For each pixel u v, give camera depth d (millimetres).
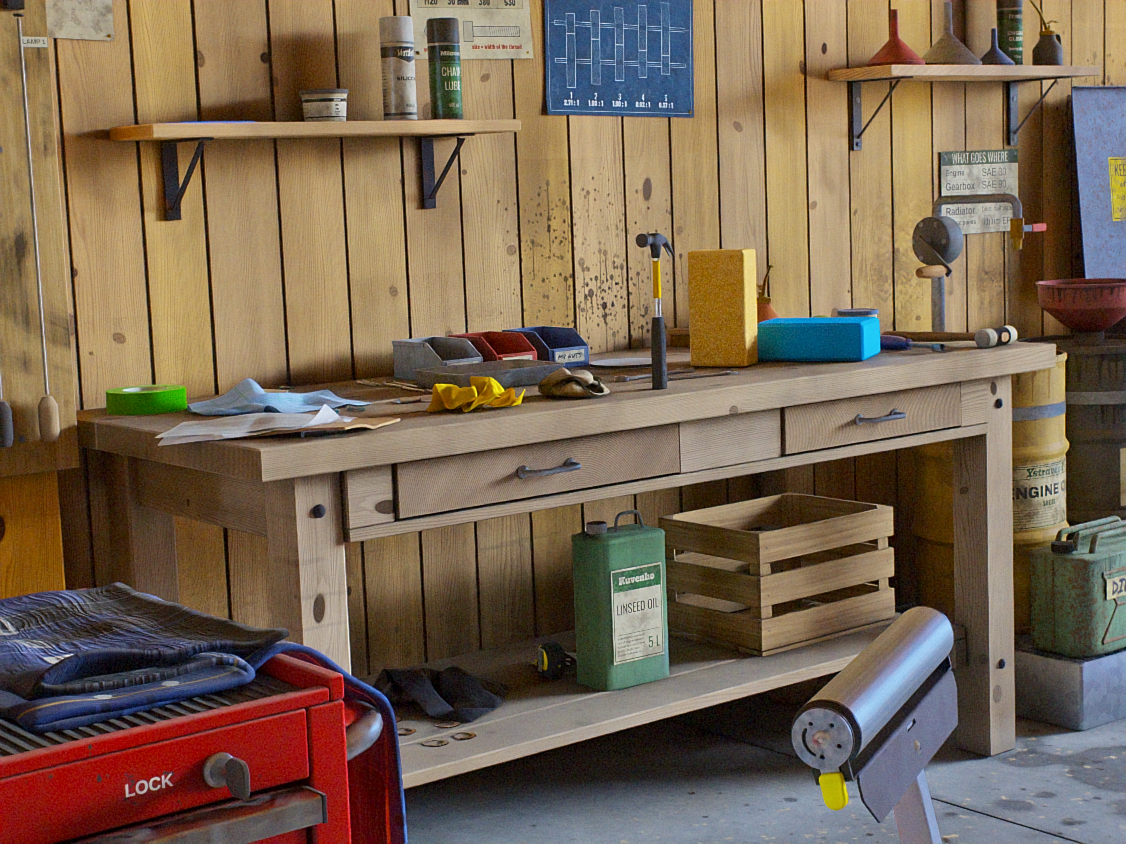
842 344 3759
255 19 3598
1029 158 5046
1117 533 4270
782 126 4474
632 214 4210
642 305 4248
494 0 3932
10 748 1342
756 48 4404
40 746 1348
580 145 4105
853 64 4607
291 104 3658
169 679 1456
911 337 4089
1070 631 4194
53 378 3230
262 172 3630
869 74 4450
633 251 4220
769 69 4434
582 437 3242
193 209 3547
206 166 3557
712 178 4349
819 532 3901
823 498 4182
